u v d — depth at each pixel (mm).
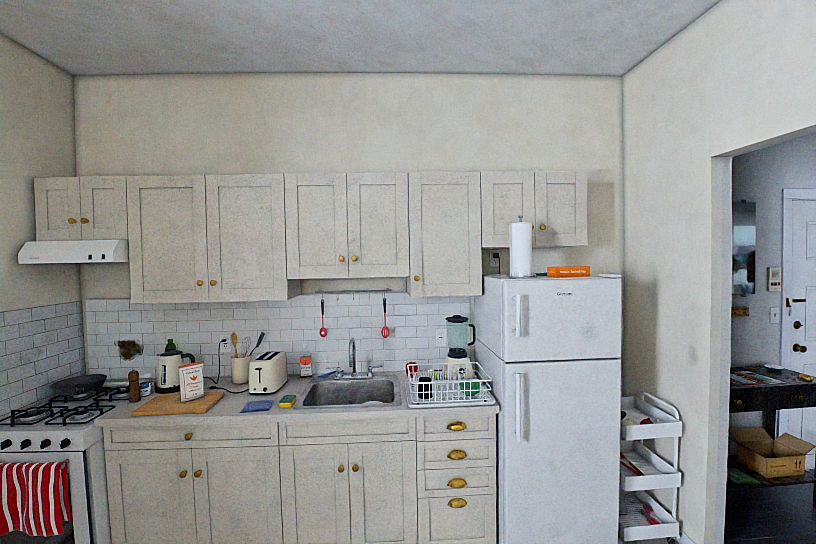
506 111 2397
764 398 2145
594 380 1780
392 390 2179
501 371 1824
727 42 1656
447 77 2370
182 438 1787
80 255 1861
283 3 1676
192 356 2139
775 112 1457
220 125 2306
